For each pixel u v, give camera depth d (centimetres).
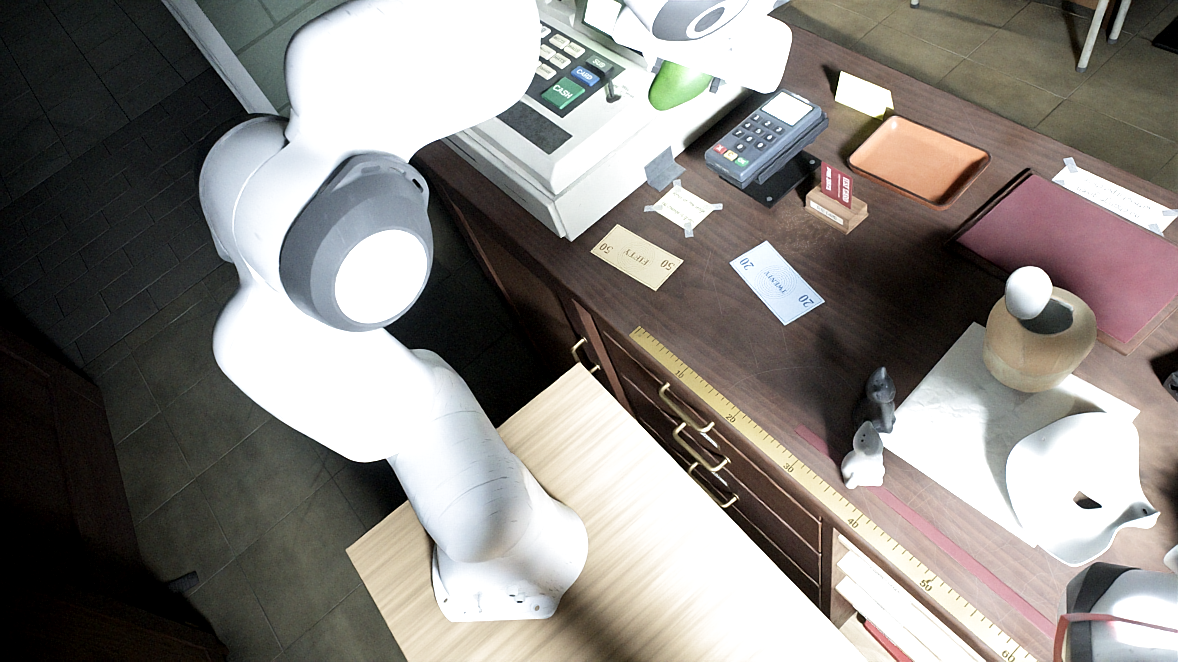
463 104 55.1
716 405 104.7
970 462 92.4
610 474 111.8
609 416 117.0
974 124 119.4
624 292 118.9
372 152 52.1
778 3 81.7
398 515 116.9
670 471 109.8
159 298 286.7
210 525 226.8
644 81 119.8
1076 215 105.1
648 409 148.6
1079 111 228.5
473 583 100.0
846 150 123.0
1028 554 85.7
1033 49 245.7
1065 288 99.9
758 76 88.8
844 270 111.2
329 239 48.3
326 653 197.0
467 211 148.0
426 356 83.8
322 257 48.3
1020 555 85.8
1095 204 105.9
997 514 88.6
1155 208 104.1
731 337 109.9
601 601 102.4
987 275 105.1
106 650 155.6
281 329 56.1
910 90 126.4
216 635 207.3
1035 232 105.3
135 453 249.0
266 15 233.7
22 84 405.1
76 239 319.5
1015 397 95.3
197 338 270.2
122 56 394.2
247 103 245.0
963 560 86.9
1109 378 93.7
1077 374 94.9
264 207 51.0
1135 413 90.8
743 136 116.9
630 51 122.9
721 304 113.3
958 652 110.2
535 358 210.7
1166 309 95.7
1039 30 249.3
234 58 233.5
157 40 394.0
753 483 122.8
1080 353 87.0
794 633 94.5
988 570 85.8
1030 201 108.1
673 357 110.4
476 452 75.2
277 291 56.7
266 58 240.9
